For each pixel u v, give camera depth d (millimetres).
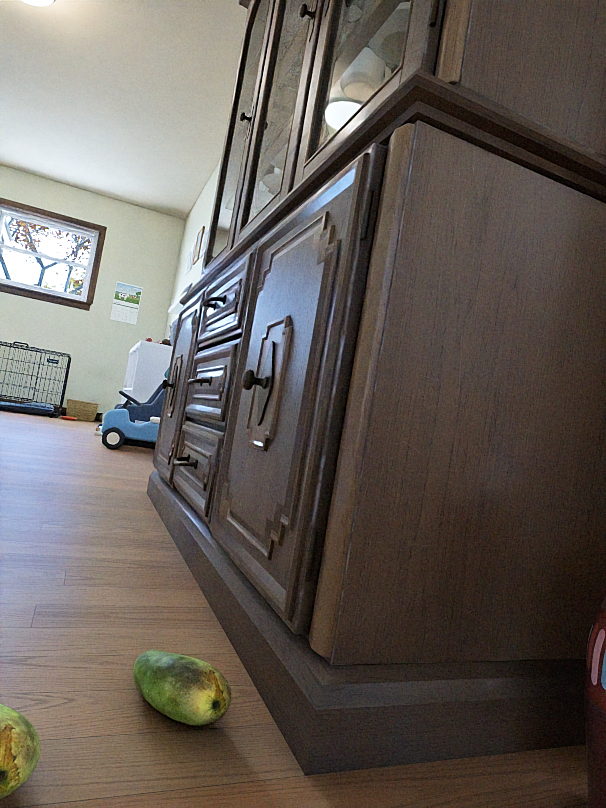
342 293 597
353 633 540
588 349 658
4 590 815
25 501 1427
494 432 604
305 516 586
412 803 487
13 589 825
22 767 396
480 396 595
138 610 823
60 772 453
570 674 641
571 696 632
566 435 647
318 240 698
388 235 554
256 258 962
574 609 659
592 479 665
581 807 521
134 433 3174
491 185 594
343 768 516
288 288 767
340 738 514
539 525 633
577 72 640
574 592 658
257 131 1390
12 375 5440
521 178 611
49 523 1245
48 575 909
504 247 603
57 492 1614
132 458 2814
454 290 578
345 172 638
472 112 558
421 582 570
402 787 507
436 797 501
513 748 599
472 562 596
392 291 548
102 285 5749
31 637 681
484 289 594
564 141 605
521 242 613
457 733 568
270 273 878
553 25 624
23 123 4404
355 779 507
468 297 586
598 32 652
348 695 522
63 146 4707
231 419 946
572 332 647
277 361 750
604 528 676
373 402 543
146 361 4099
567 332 644
